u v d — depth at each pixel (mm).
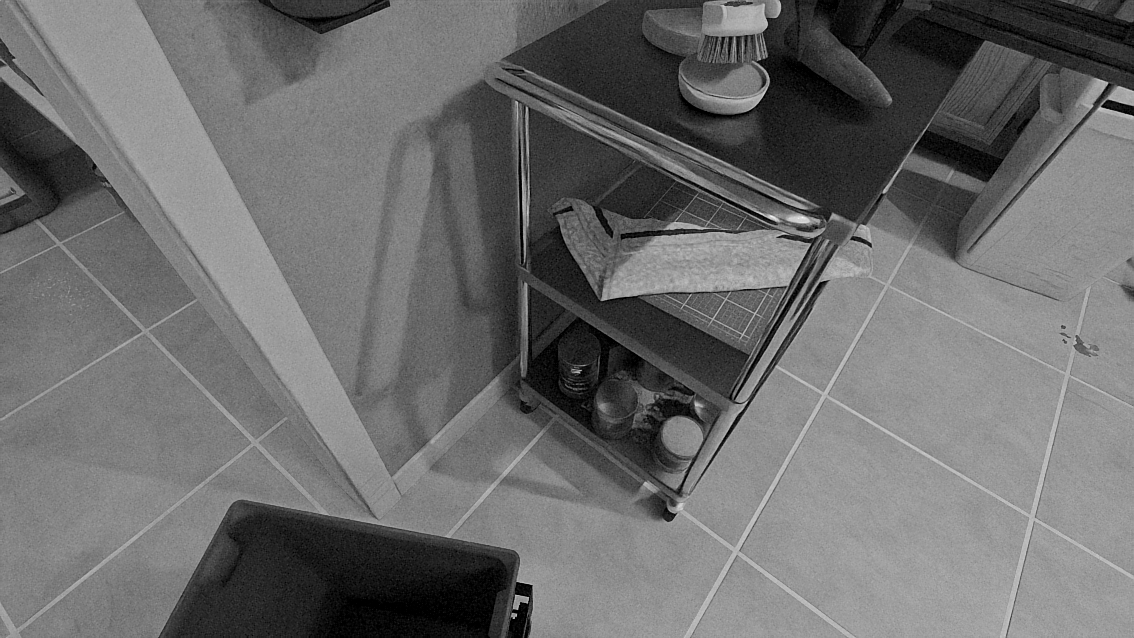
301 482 1172
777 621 1050
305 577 828
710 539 1138
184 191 480
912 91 622
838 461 1258
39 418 1234
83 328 1387
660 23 639
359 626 954
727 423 792
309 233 629
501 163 852
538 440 1256
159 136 442
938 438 1305
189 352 1358
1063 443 1312
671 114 571
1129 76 638
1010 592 1101
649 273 877
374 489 1043
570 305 854
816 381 1388
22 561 1055
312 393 755
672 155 481
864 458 1265
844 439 1292
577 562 1099
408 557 704
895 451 1279
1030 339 1504
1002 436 1316
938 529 1172
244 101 495
